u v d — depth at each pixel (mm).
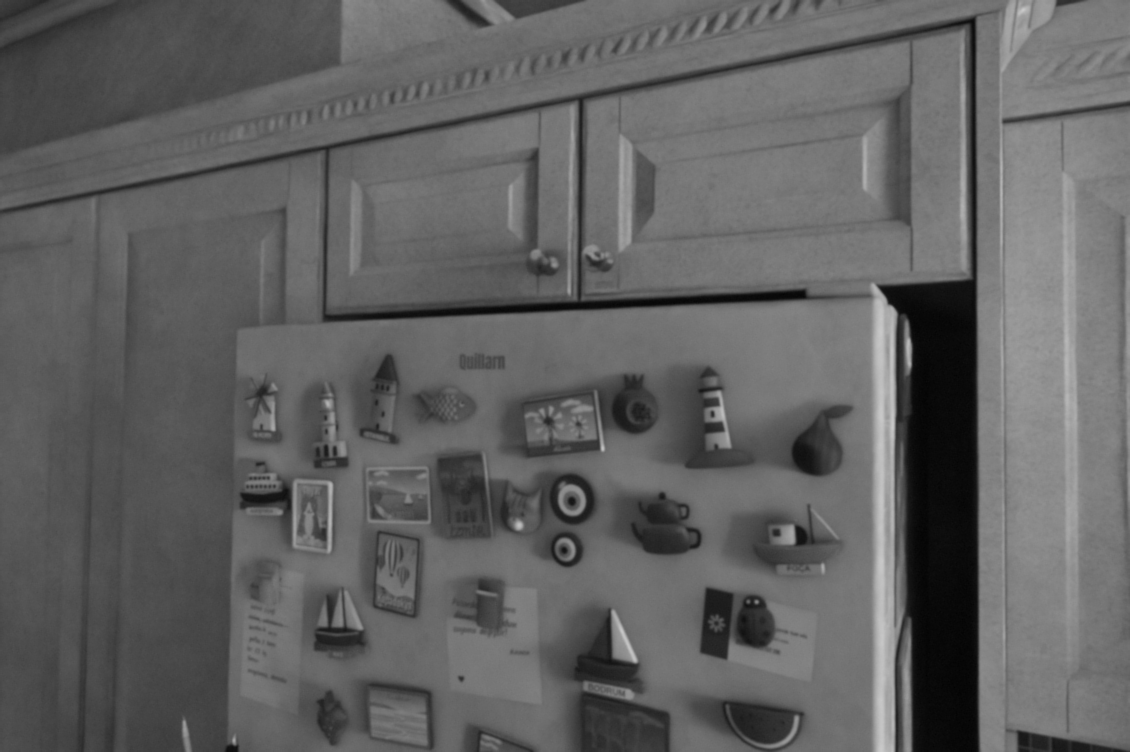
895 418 605
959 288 810
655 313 617
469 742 689
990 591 655
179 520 1173
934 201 685
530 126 891
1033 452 844
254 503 822
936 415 1198
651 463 615
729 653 579
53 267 1361
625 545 623
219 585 1124
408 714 715
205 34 1256
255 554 830
